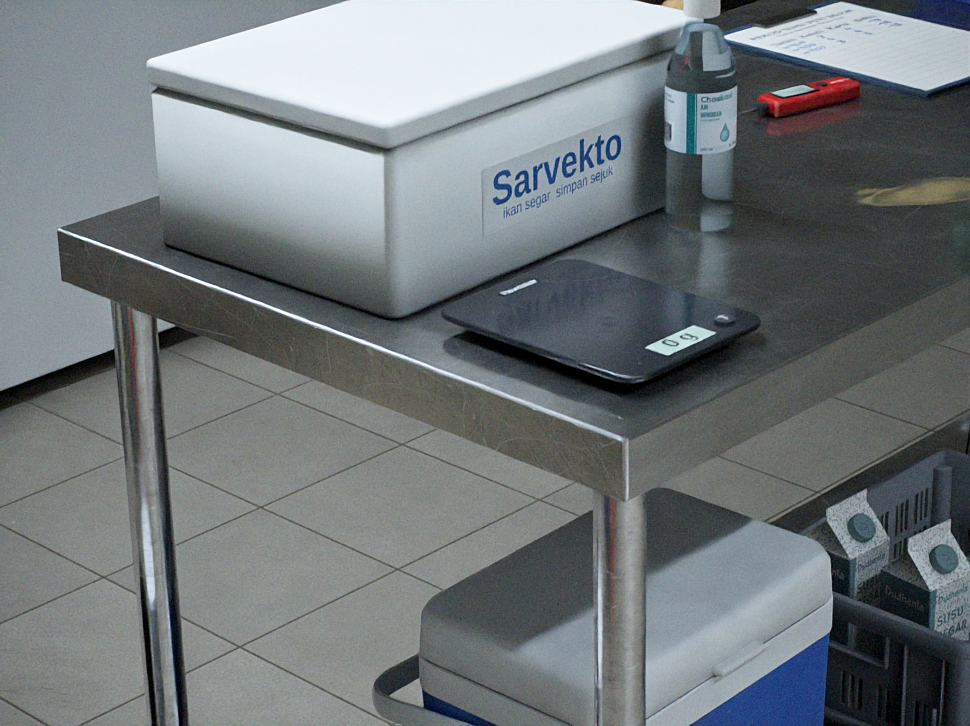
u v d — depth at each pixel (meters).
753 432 1.954
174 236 2.220
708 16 2.166
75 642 3.391
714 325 1.988
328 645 3.368
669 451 1.878
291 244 2.113
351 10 2.306
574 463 1.881
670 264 2.165
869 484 3.334
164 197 2.212
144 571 2.407
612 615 1.946
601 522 1.919
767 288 2.108
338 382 2.056
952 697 2.627
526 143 2.122
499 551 3.609
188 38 4.175
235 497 3.793
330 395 4.140
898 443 3.917
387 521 3.707
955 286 2.118
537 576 2.400
